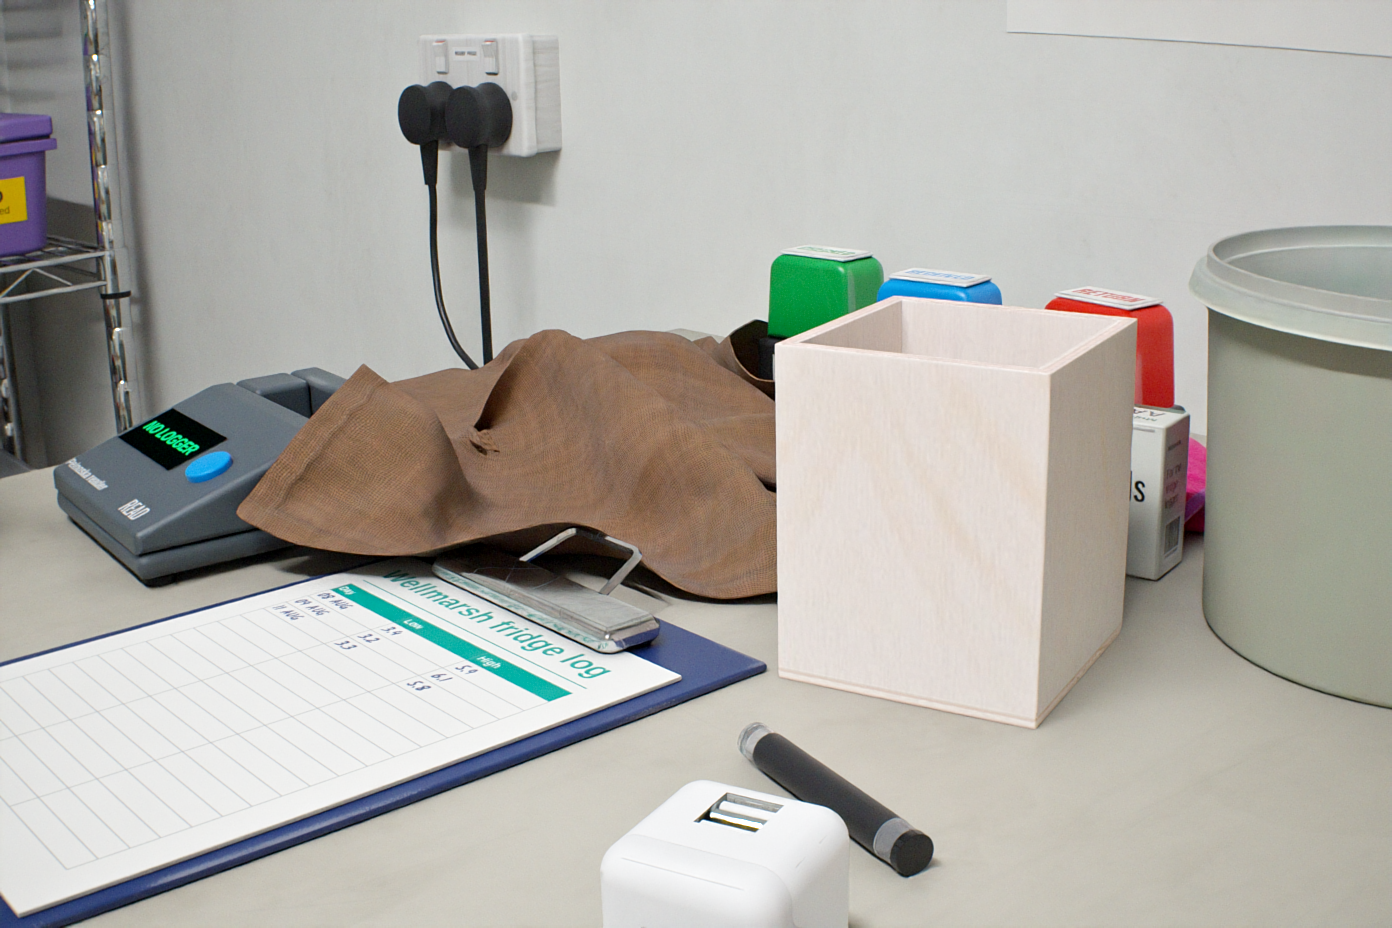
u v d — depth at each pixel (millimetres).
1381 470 430
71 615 543
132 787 412
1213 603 503
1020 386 423
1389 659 443
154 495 582
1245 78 672
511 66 988
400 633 512
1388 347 413
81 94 1552
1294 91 656
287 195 1281
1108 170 734
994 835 391
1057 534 440
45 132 1413
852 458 454
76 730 445
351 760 428
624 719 456
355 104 1181
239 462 588
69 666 489
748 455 599
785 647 482
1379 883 359
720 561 565
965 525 442
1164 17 693
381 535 575
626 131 969
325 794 409
